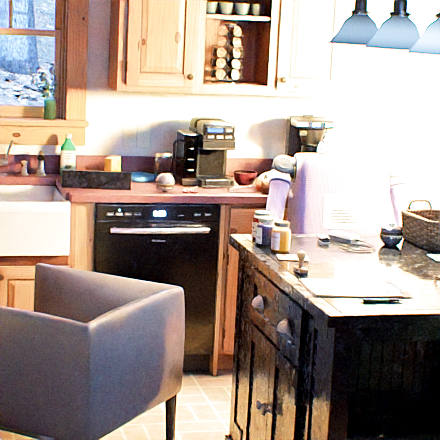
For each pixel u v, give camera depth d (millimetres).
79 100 5828
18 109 5846
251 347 4202
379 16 6141
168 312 4320
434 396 3759
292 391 3712
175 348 4402
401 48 3624
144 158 5967
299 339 3642
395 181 5195
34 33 5791
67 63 5782
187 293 5530
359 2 4020
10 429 4062
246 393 4261
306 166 5048
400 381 3718
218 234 5509
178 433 4872
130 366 4094
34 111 5867
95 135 5904
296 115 5999
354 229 5060
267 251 4172
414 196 6395
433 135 6350
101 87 5863
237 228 5530
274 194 5127
